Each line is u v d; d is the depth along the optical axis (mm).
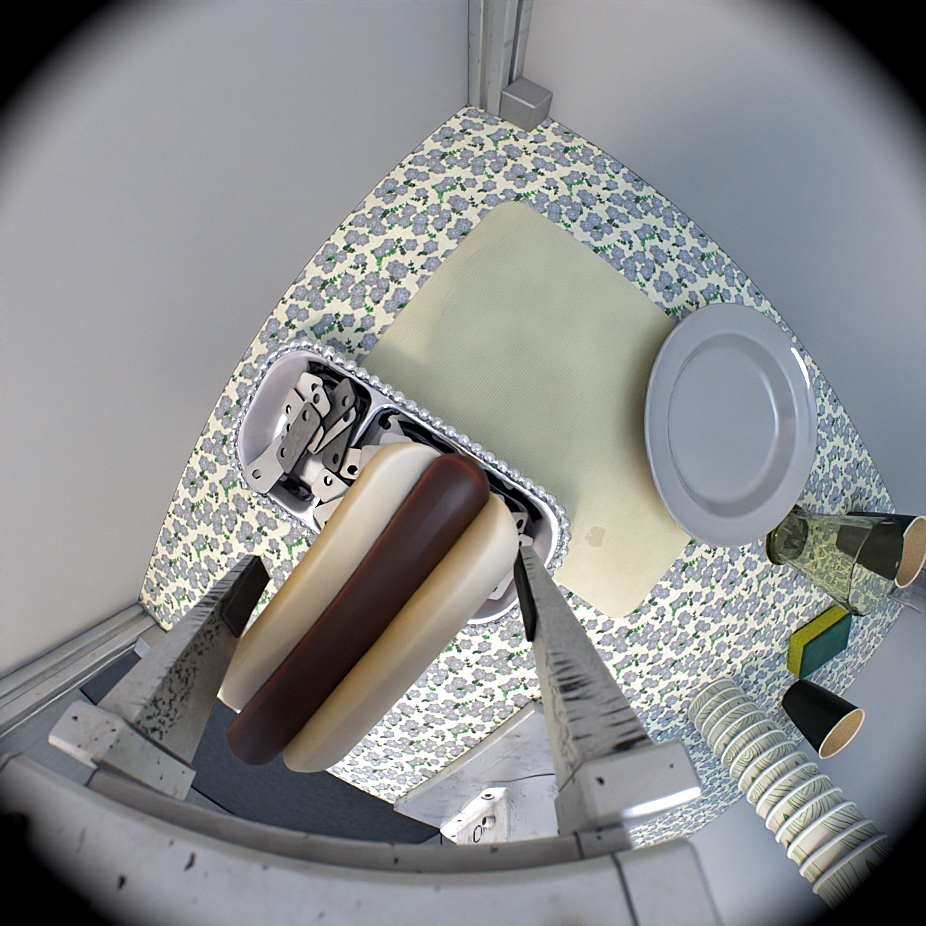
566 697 62
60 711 1162
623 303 270
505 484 257
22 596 144
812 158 125
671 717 321
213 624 88
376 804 1363
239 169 144
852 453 281
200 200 138
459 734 324
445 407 283
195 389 248
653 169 237
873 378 212
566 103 223
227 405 290
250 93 109
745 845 280
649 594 302
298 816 1410
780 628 307
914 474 228
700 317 236
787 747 192
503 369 279
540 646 85
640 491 288
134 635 280
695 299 271
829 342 235
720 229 243
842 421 278
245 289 228
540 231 265
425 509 103
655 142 208
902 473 244
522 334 276
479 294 273
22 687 148
